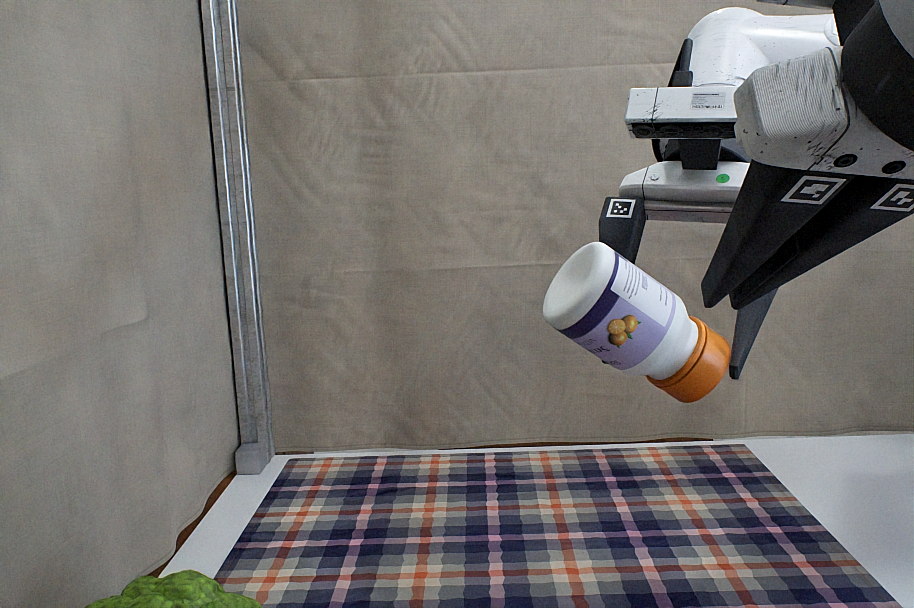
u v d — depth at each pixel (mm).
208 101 1113
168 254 955
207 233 1099
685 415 1222
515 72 1138
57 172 706
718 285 377
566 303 436
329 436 1230
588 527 939
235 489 1100
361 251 1186
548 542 906
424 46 1125
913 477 1040
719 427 1211
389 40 1126
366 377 1219
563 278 465
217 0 1086
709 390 457
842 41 294
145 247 902
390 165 1156
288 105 1147
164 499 898
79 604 723
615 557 865
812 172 286
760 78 274
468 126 1148
